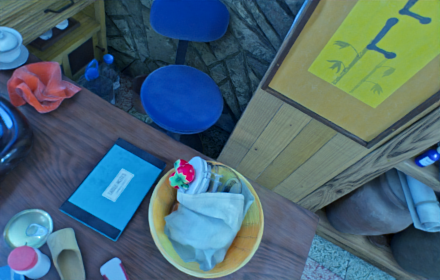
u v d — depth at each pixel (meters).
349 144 1.006
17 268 0.425
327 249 1.533
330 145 1.048
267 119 1.086
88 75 1.276
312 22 0.741
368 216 1.190
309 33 0.766
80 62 1.488
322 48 0.782
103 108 0.722
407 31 0.665
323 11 0.710
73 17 1.402
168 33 1.134
